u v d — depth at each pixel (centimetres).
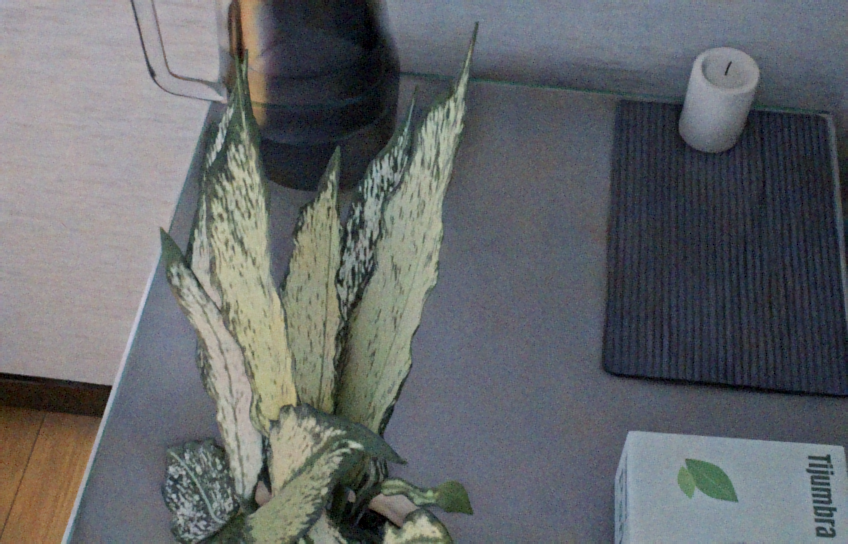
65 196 112.0
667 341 71.0
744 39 83.3
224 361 43.7
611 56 86.5
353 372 42.1
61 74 97.0
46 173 109.2
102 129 102.4
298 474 37.7
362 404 41.7
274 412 41.9
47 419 152.0
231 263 39.9
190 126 100.4
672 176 78.2
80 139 104.1
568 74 88.7
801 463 58.8
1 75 98.1
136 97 98.1
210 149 47.0
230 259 39.8
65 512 144.7
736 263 74.1
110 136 103.1
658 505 57.6
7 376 146.5
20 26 92.7
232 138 37.7
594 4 82.5
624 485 60.0
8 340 139.4
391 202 39.5
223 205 38.9
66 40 93.4
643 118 81.1
